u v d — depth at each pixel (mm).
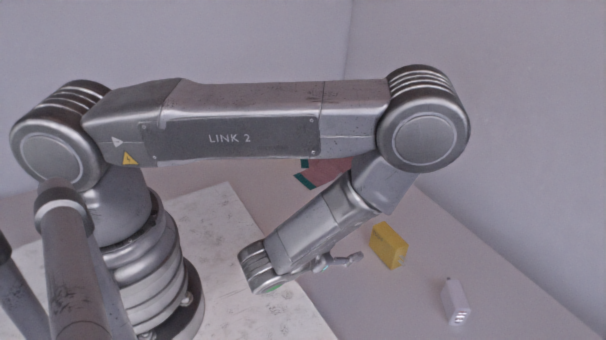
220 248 750
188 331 581
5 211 827
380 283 714
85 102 397
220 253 740
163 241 511
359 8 1075
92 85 421
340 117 344
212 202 852
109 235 449
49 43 793
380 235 733
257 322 630
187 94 375
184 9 887
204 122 360
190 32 923
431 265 750
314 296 688
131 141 377
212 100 364
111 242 455
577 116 654
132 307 501
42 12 758
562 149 693
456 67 848
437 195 1011
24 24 754
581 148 663
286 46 1070
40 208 180
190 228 789
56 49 806
